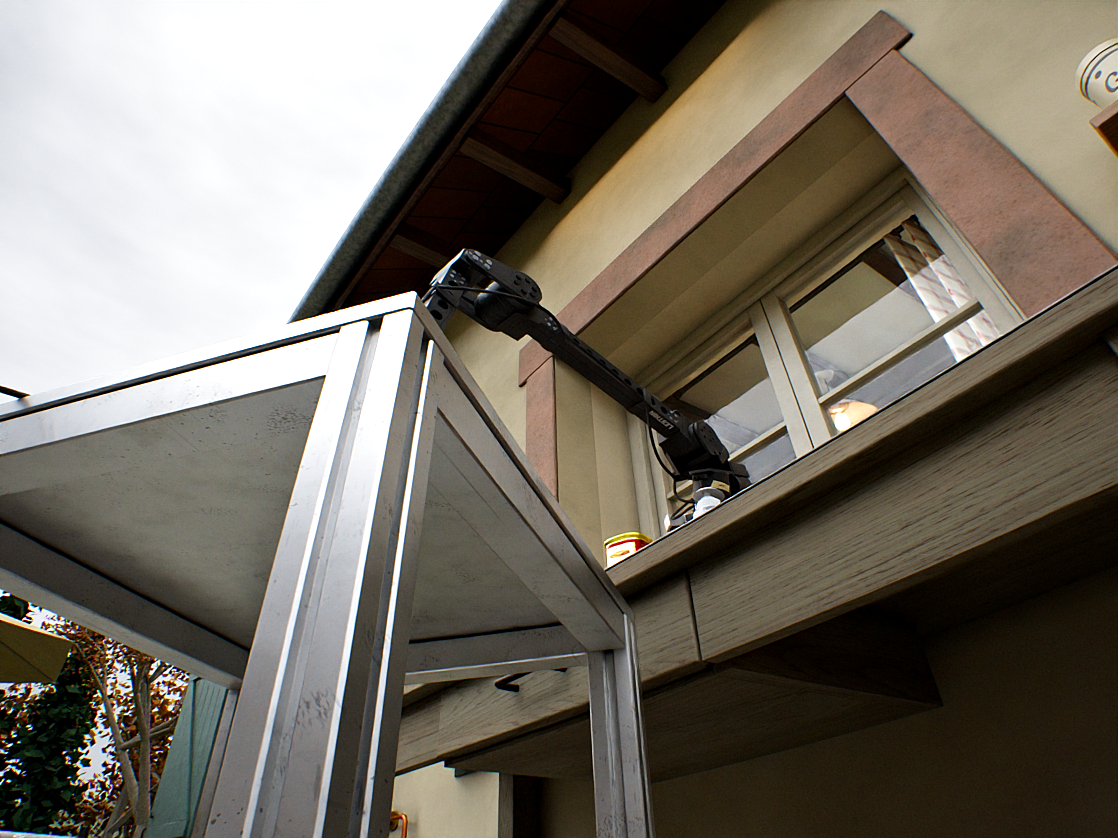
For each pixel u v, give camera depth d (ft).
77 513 1.616
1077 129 3.509
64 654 12.886
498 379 8.704
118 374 1.280
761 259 6.670
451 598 2.048
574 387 7.528
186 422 1.164
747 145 6.168
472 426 1.298
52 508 1.595
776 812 3.315
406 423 1.015
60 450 1.215
